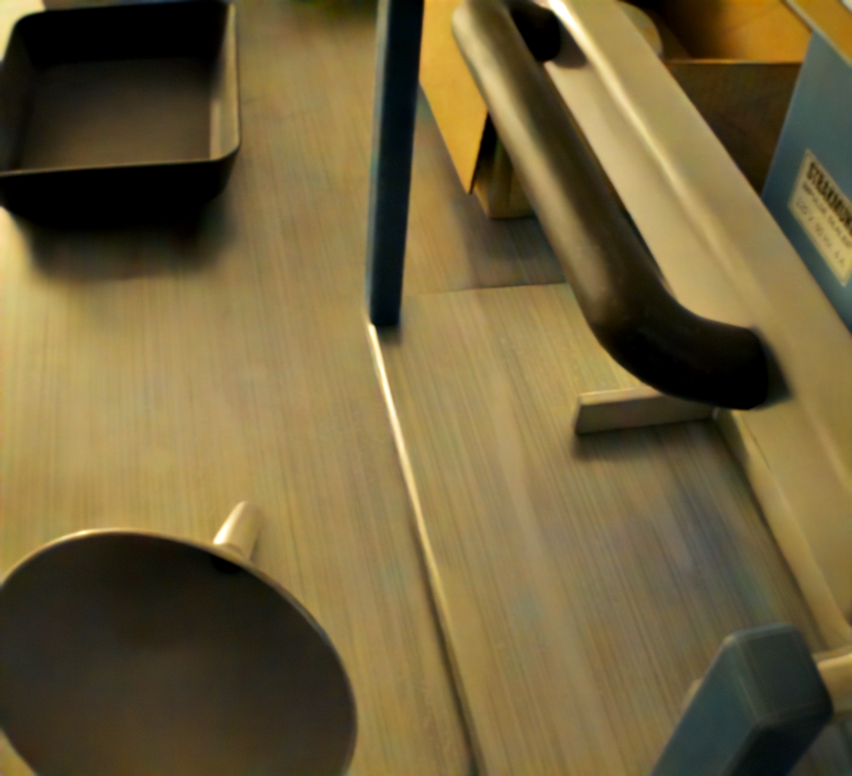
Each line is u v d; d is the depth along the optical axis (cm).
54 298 64.3
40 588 40.2
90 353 61.3
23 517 53.0
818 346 26.7
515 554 51.0
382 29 48.5
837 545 24.7
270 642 46.1
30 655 41.5
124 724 44.3
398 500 55.9
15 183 66.2
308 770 41.7
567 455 55.5
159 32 83.8
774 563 51.7
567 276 28.8
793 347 26.7
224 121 76.1
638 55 36.5
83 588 42.7
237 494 55.3
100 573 42.9
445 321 61.7
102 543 39.2
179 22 83.7
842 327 27.5
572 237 28.7
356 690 48.2
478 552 50.9
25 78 79.5
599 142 36.8
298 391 60.6
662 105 34.3
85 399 58.9
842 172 54.1
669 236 32.2
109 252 67.7
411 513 55.4
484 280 68.5
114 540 39.1
